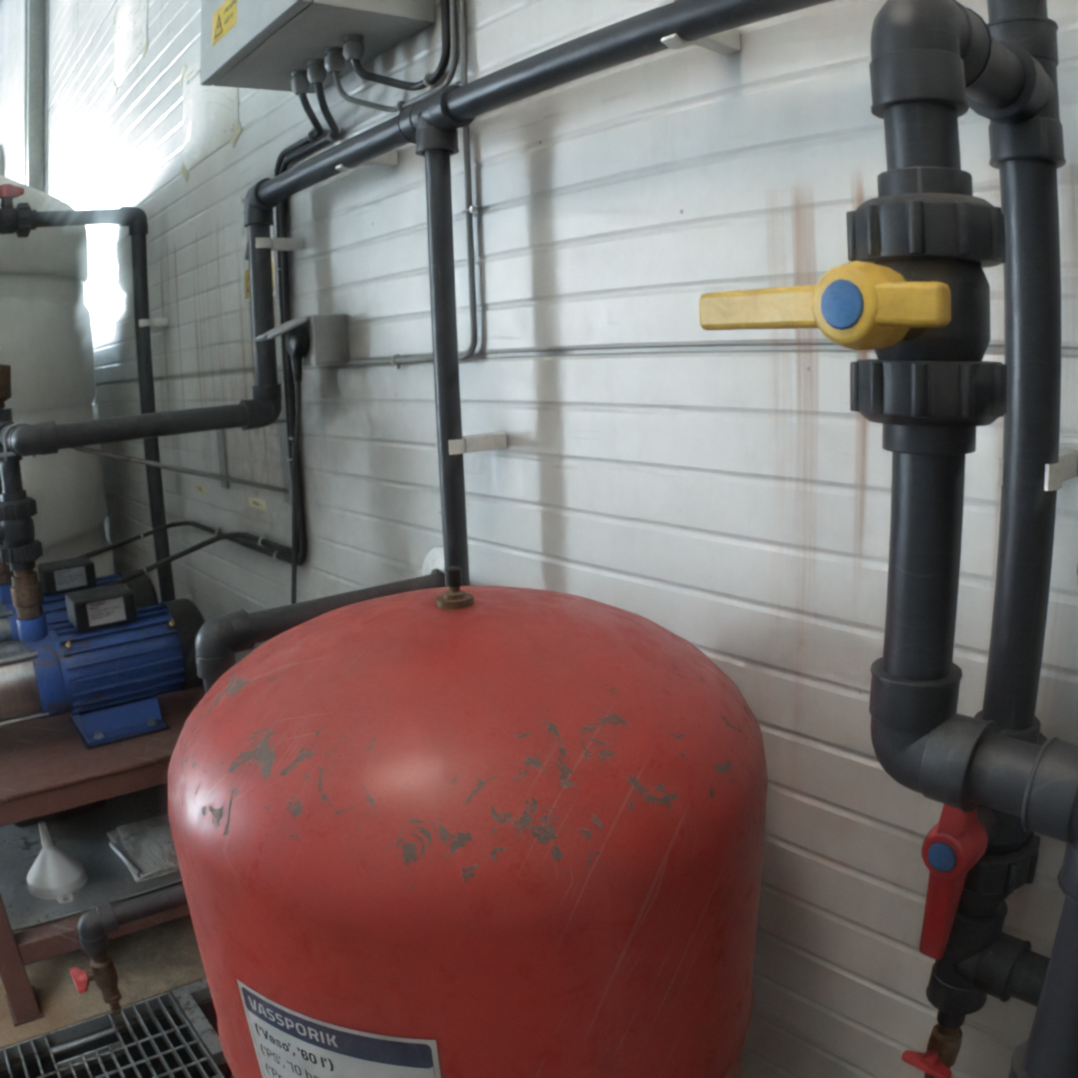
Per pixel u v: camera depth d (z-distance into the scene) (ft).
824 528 2.097
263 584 4.947
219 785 1.515
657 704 1.615
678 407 2.401
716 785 1.550
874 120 1.787
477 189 2.912
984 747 1.151
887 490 1.949
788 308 1.073
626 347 2.525
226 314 4.834
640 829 1.421
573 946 1.362
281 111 3.980
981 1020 1.882
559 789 1.413
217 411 3.804
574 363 2.688
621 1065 1.461
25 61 8.883
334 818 1.385
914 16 1.013
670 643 1.881
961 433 1.120
